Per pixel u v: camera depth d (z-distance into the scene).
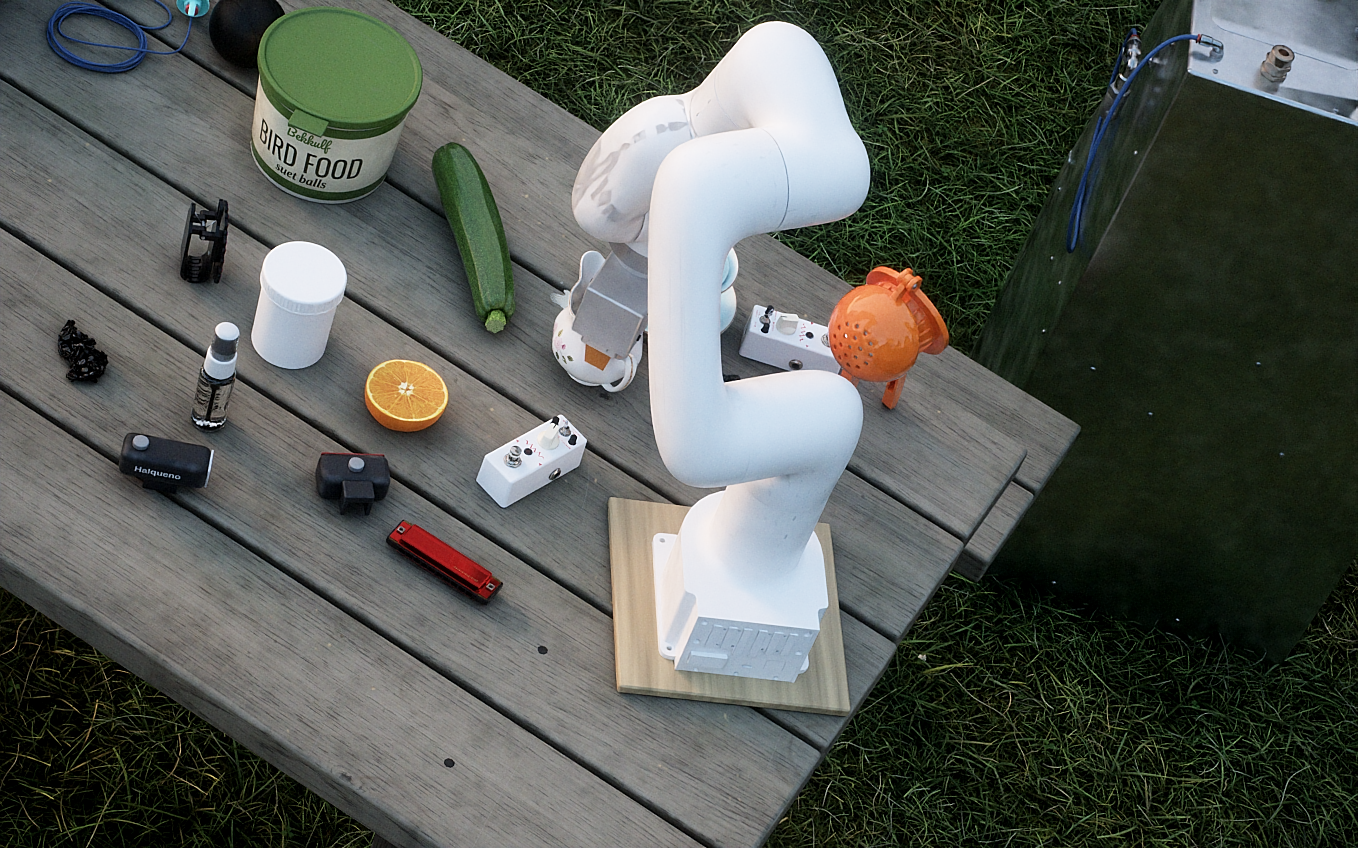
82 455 2.554
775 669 2.572
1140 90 3.339
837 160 2.347
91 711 3.262
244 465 2.593
